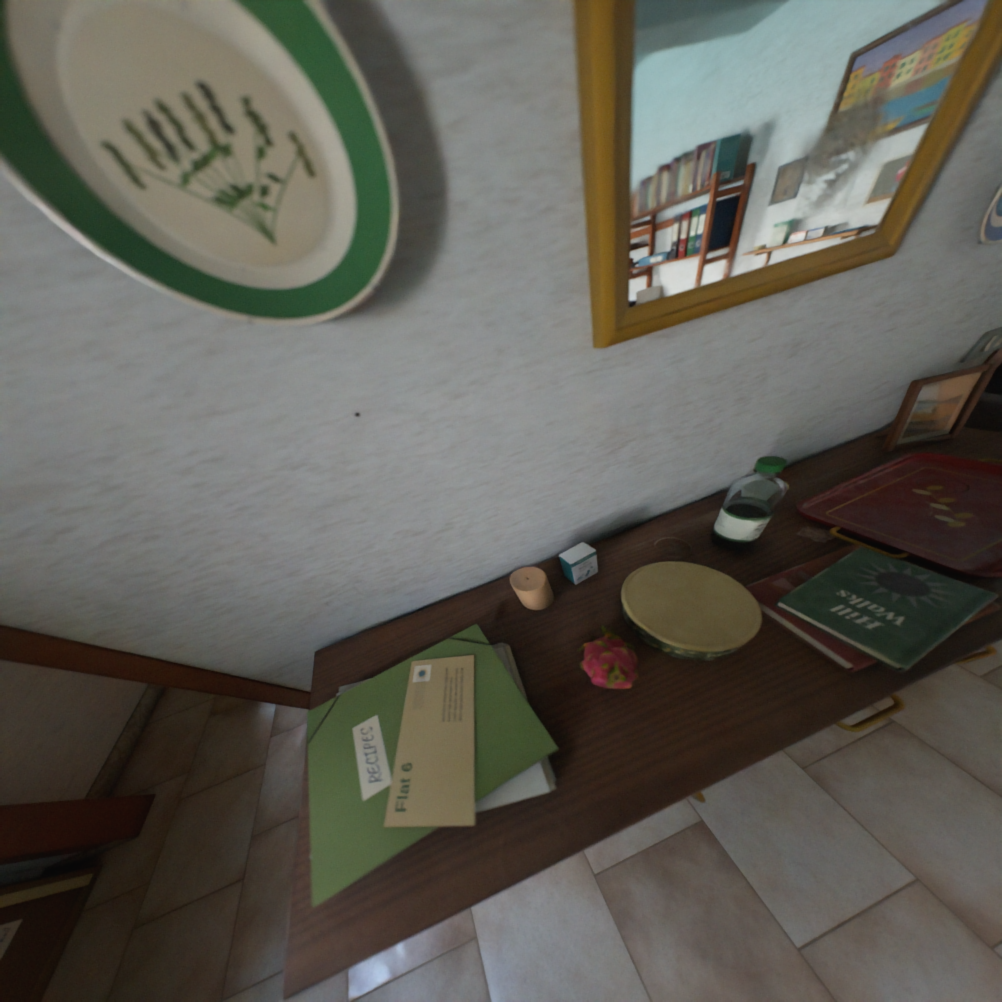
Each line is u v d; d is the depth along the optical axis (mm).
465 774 378
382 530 485
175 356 269
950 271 502
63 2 158
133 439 300
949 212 425
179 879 959
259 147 206
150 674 529
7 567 343
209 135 197
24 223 202
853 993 593
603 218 285
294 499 399
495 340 346
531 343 362
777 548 574
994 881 651
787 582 493
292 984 305
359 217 239
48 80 169
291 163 215
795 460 772
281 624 561
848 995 593
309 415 337
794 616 450
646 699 429
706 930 682
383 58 203
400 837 347
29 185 182
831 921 657
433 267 285
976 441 674
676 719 404
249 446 338
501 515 552
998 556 472
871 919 649
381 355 320
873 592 435
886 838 724
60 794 1116
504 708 429
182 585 434
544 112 242
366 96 199
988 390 1210
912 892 663
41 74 167
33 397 258
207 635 518
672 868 761
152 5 165
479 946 734
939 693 902
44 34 161
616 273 324
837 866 709
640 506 683
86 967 854
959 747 811
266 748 1219
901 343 589
